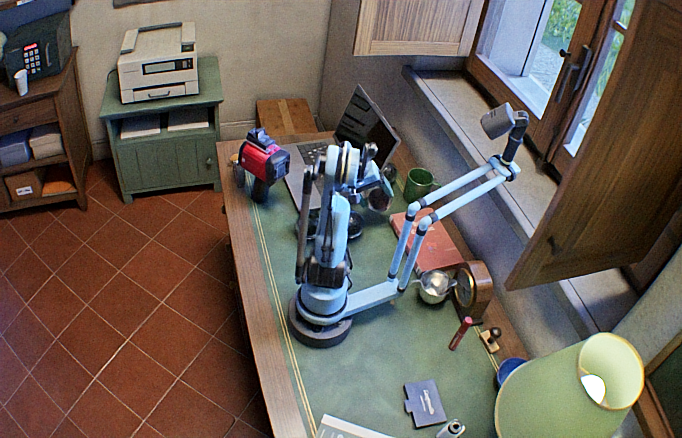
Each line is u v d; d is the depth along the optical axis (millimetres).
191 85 2016
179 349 1808
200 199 2435
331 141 1630
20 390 1438
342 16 2232
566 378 635
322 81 2715
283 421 938
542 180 1243
